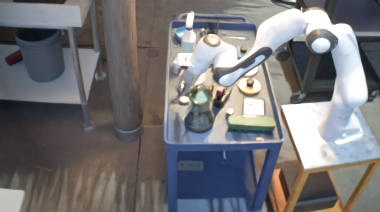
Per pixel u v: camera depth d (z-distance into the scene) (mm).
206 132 1612
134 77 2141
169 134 1573
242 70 1458
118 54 1994
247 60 1438
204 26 2240
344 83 1530
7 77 2335
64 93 2319
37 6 1844
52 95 2285
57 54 2341
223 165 2162
